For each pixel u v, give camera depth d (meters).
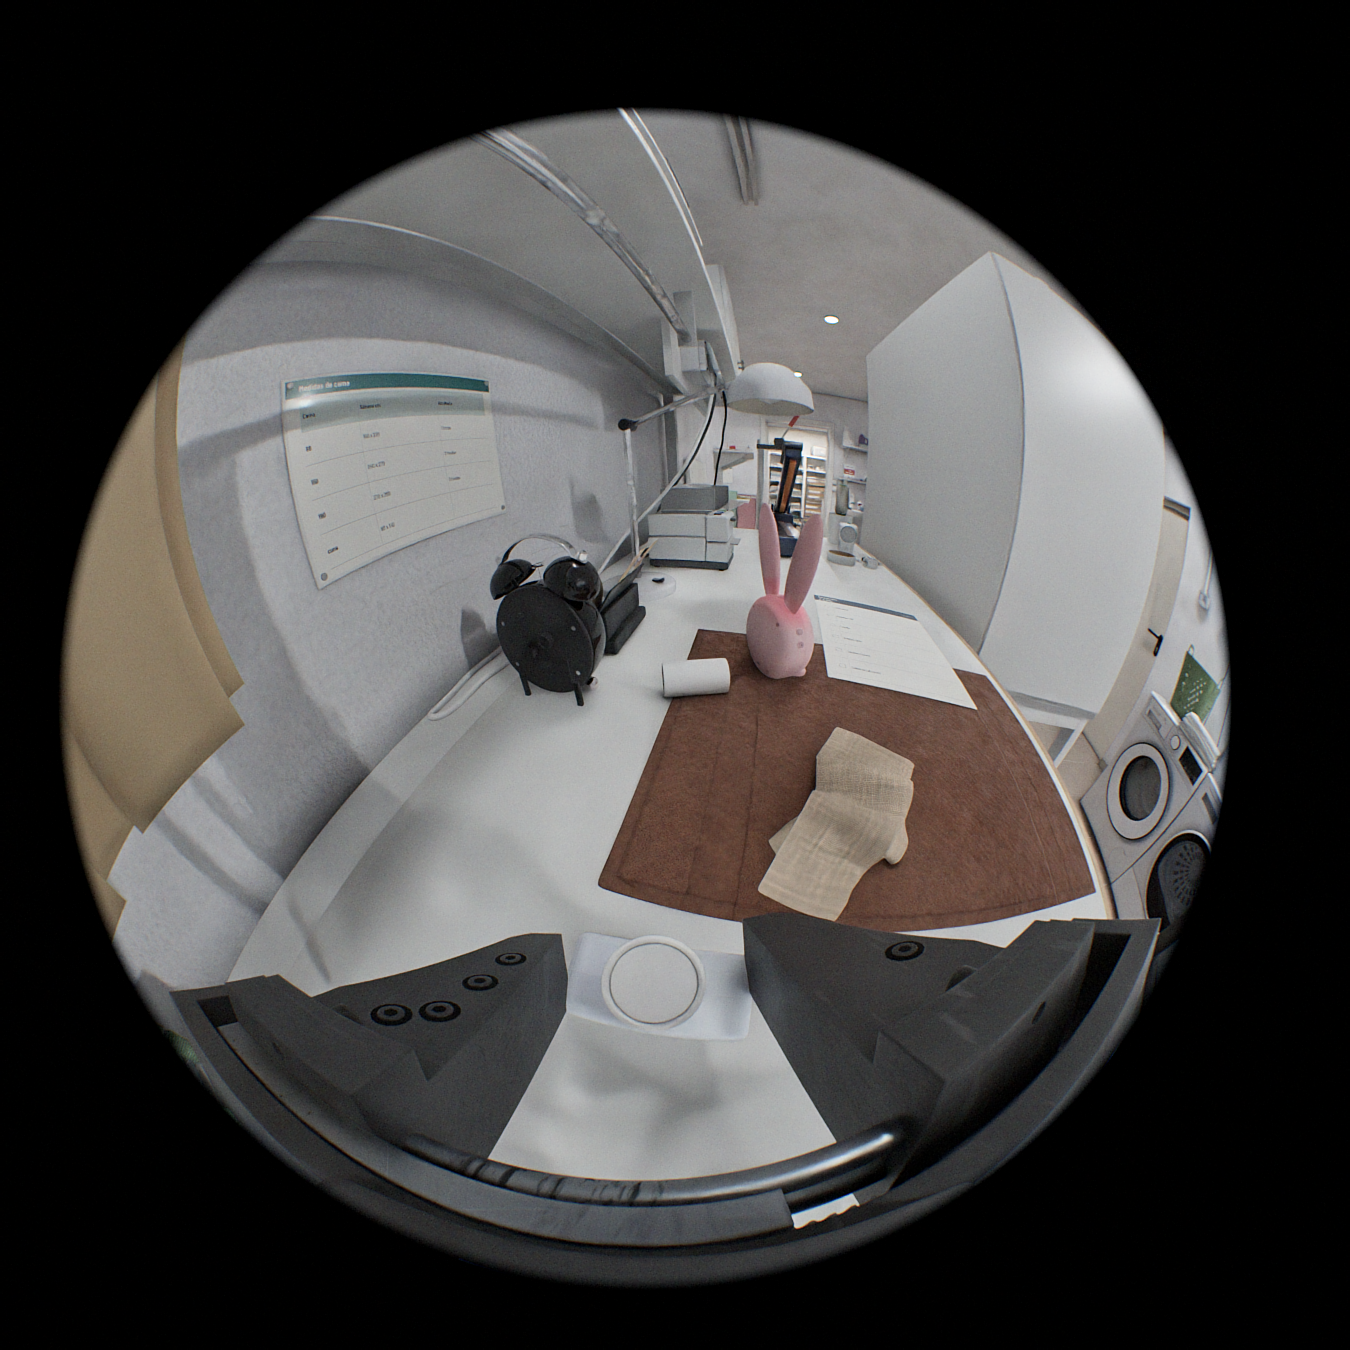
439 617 0.354
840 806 0.172
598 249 0.148
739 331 1.591
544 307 0.252
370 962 0.121
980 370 0.170
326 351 0.084
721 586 0.593
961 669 0.336
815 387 2.719
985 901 0.116
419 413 0.225
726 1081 0.084
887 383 0.541
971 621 0.429
